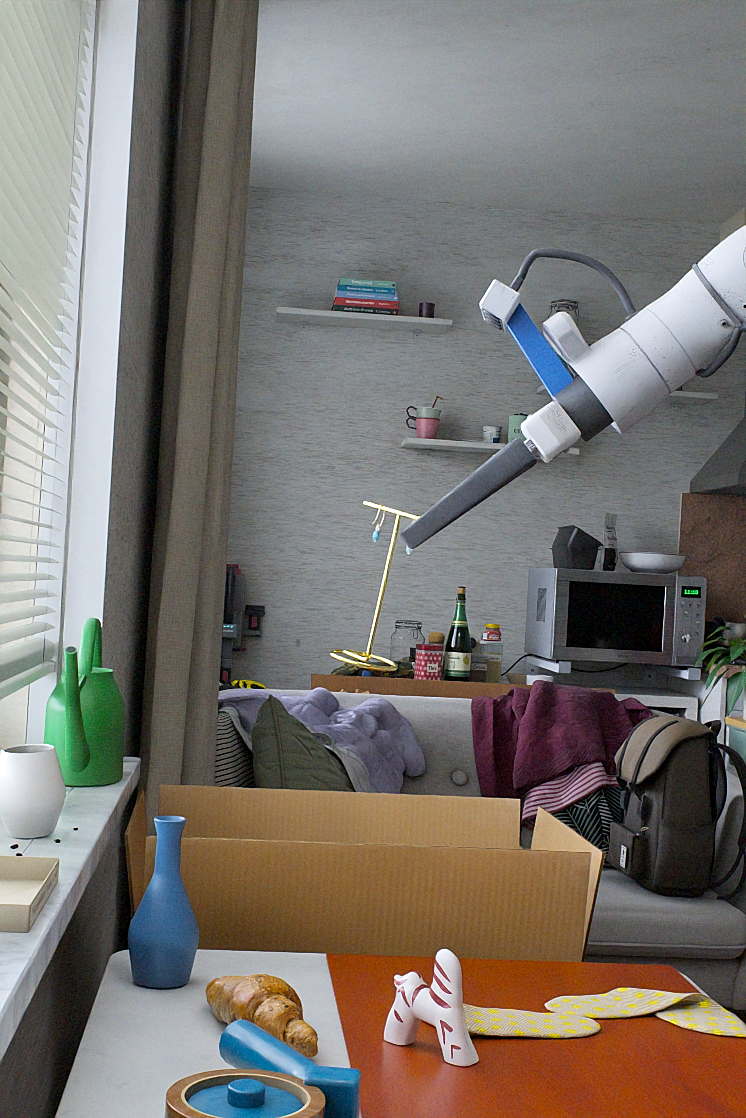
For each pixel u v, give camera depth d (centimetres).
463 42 354.0
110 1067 108.5
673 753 320.8
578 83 378.2
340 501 499.5
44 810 133.2
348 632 499.5
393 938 152.6
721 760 338.8
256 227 497.5
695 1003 130.8
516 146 435.2
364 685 435.8
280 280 498.1
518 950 154.2
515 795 361.5
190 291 246.5
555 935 154.4
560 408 116.3
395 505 501.2
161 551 254.1
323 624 498.8
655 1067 114.6
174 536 245.2
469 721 373.4
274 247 498.0
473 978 137.4
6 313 190.1
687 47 349.2
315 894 151.1
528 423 114.1
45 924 103.0
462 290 503.6
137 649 261.6
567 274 506.8
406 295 501.9
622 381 115.4
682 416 510.1
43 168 165.8
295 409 498.3
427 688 437.4
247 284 497.1
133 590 243.4
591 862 159.6
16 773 132.7
